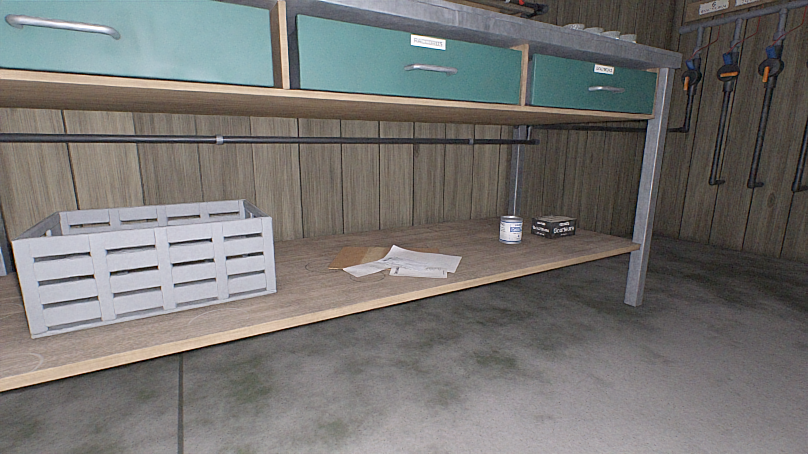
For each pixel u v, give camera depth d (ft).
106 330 2.211
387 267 3.320
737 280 5.178
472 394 2.799
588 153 6.672
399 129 4.812
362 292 2.792
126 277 2.283
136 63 1.795
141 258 2.305
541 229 4.474
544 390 2.848
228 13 1.937
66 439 2.356
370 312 4.141
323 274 3.169
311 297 2.697
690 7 6.868
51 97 2.284
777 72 5.651
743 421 2.540
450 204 5.414
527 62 2.989
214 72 1.954
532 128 5.686
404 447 2.308
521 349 3.414
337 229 4.649
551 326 3.846
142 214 3.074
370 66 2.348
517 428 2.467
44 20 1.533
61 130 3.261
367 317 4.023
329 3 2.111
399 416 2.570
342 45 2.243
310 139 3.971
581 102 3.328
